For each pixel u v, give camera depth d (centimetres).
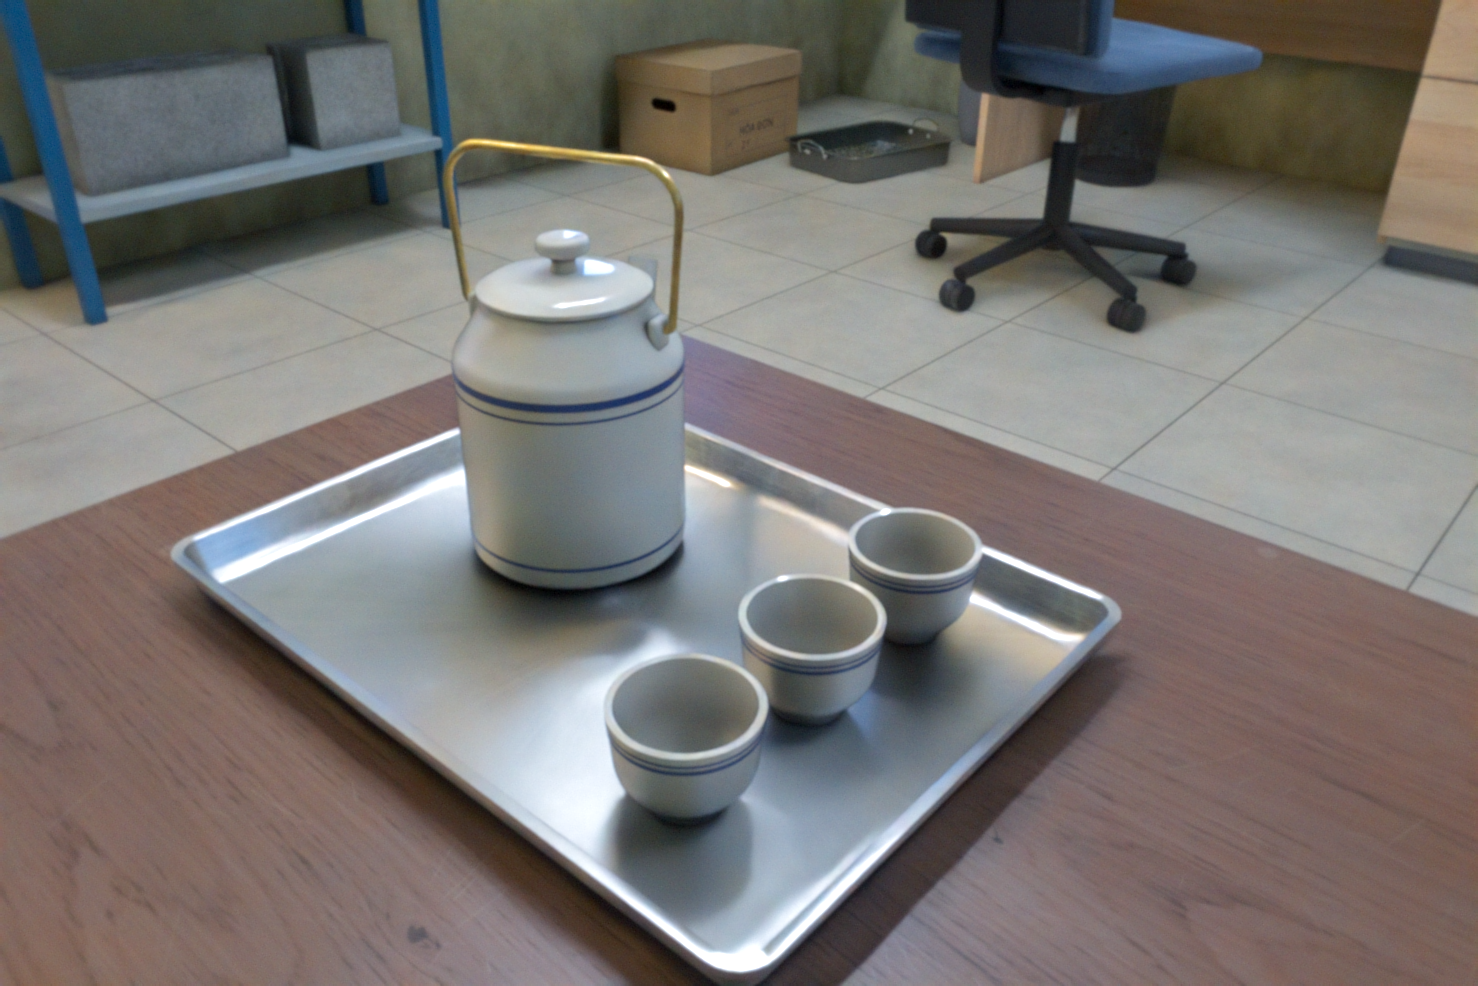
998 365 199.1
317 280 230.3
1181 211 280.9
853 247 253.2
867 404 77.4
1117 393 190.0
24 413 177.7
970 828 44.8
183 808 45.1
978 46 198.2
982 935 40.5
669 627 55.2
